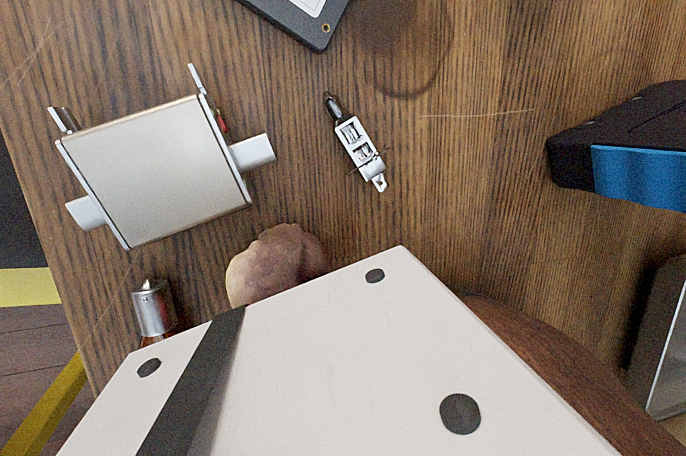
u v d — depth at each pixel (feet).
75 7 0.389
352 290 0.312
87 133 0.351
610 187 0.531
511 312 0.506
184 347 0.320
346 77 0.494
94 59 0.409
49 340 2.821
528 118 0.598
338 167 0.533
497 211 0.645
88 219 0.413
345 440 0.172
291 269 0.448
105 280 0.493
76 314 0.497
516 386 0.167
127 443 0.224
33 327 2.753
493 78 0.557
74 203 0.404
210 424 0.214
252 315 0.333
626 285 0.821
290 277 0.445
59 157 0.430
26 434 1.199
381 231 0.591
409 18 0.490
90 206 0.410
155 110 0.362
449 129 0.564
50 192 0.440
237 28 0.438
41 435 1.226
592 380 0.388
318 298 0.320
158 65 0.428
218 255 0.526
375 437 0.168
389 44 0.494
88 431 0.250
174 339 0.342
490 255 0.675
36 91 0.404
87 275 0.484
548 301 0.763
